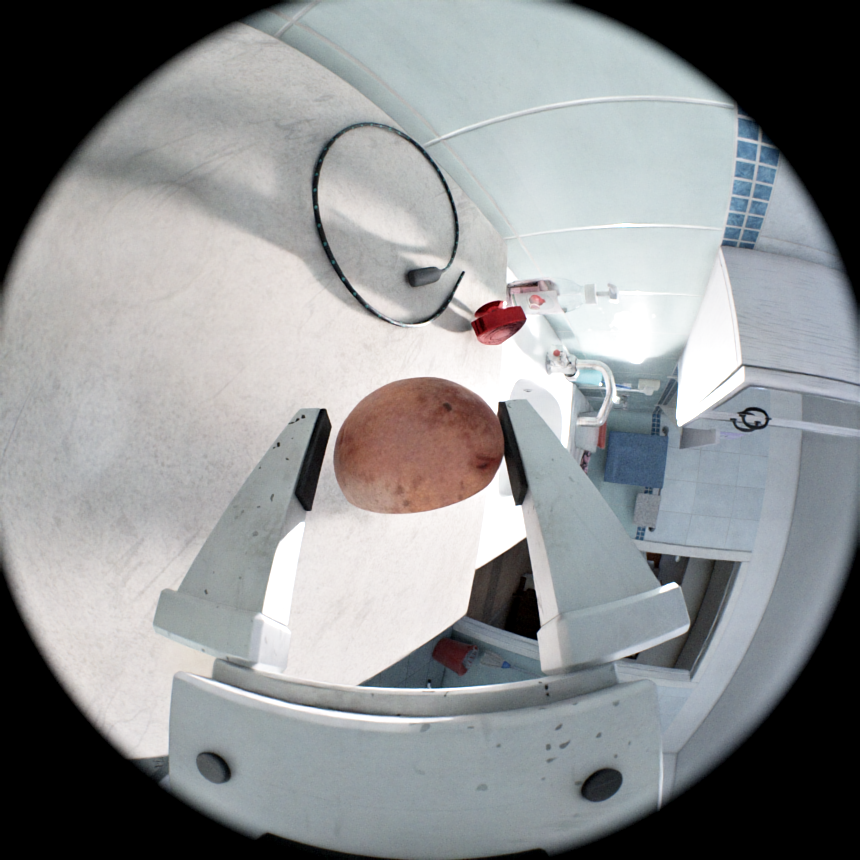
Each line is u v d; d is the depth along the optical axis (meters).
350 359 0.202
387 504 0.080
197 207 0.104
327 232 0.172
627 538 0.058
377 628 0.242
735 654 0.984
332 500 0.199
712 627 1.220
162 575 0.107
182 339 0.115
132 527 0.097
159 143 0.070
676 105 0.098
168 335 0.109
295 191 0.147
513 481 0.079
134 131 0.053
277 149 0.128
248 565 0.058
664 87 0.086
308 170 0.149
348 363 0.201
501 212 0.344
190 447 0.124
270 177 0.131
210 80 0.069
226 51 0.061
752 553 1.121
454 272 0.293
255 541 0.062
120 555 0.090
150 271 0.094
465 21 0.084
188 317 0.116
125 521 0.094
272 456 0.081
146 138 0.062
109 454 0.089
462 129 0.213
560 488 0.070
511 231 0.382
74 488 0.073
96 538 0.080
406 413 0.077
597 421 0.604
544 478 0.073
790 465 1.018
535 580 0.064
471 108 0.184
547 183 0.270
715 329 0.337
